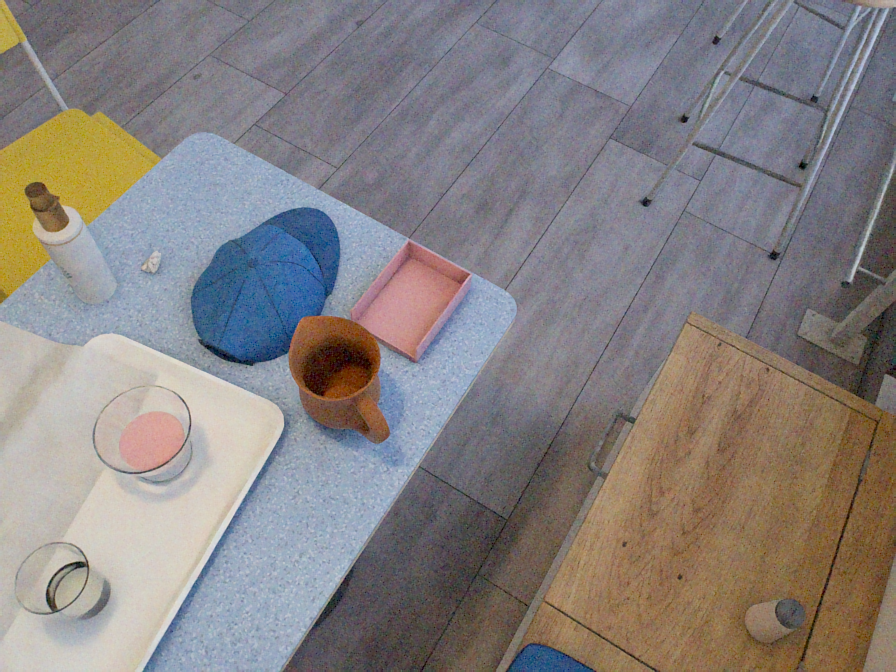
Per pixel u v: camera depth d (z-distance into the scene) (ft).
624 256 6.725
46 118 7.047
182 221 3.584
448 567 5.239
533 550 5.342
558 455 5.720
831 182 7.377
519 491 5.554
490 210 6.877
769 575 3.901
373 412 2.760
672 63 8.092
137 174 4.861
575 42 8.147
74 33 7.653
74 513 2.844
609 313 6.406
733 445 4.260
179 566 2.781
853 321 6.094
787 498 4.123
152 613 2.692
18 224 4.598
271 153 7.030
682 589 3.832
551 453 5.724
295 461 3.028
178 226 3.567
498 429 5.792
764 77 8.090
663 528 3.987
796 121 7.780
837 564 3.956
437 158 7.150
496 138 7.338
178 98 7.298
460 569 5.238
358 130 7.258
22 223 4.604
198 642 2.664
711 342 4.598
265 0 8.123
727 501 4.089
